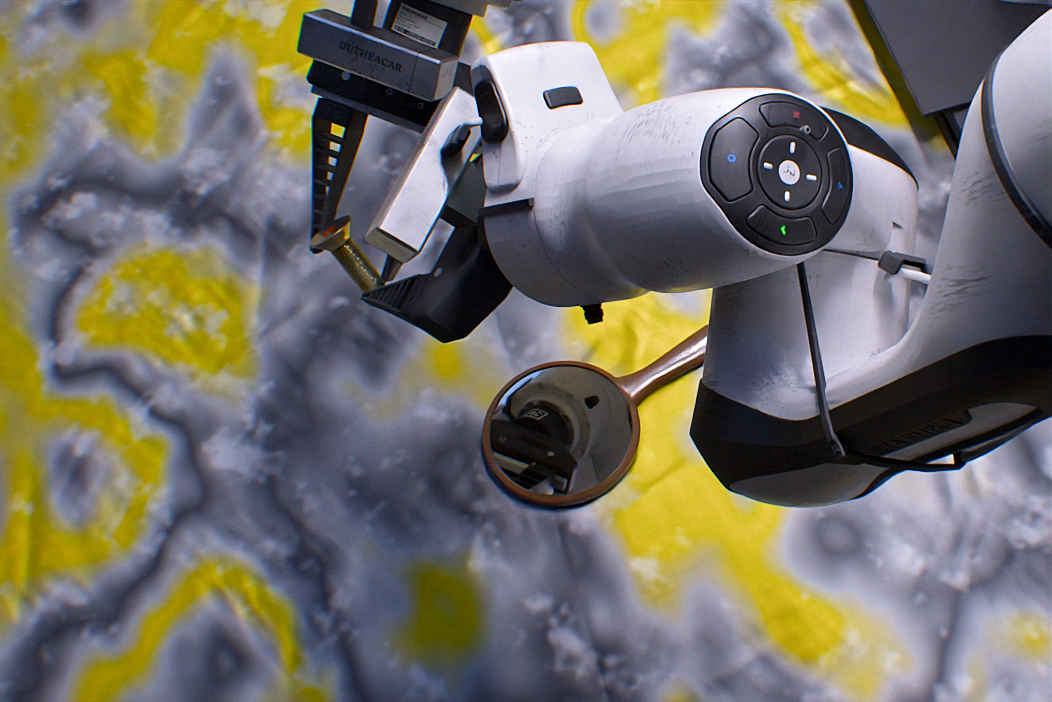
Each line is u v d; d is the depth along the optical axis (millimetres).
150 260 1202
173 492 1098
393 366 1148
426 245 1204
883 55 1296
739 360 698
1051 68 499
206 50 1312
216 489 1098
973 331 551
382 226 748
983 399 565
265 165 1248
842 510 1081
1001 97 526
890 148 732
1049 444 1105
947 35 1246
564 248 698
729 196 619
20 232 1218
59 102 1286
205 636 1042
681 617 1043
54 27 1329
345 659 1032
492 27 1320
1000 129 523
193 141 1262
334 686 1022
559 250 700
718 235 625
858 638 1033
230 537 1079
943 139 1248
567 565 1064
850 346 691
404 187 757
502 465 1092
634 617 1043
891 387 598
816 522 1077
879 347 701
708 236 628
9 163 1254
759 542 1070
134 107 1281
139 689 1024
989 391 559
